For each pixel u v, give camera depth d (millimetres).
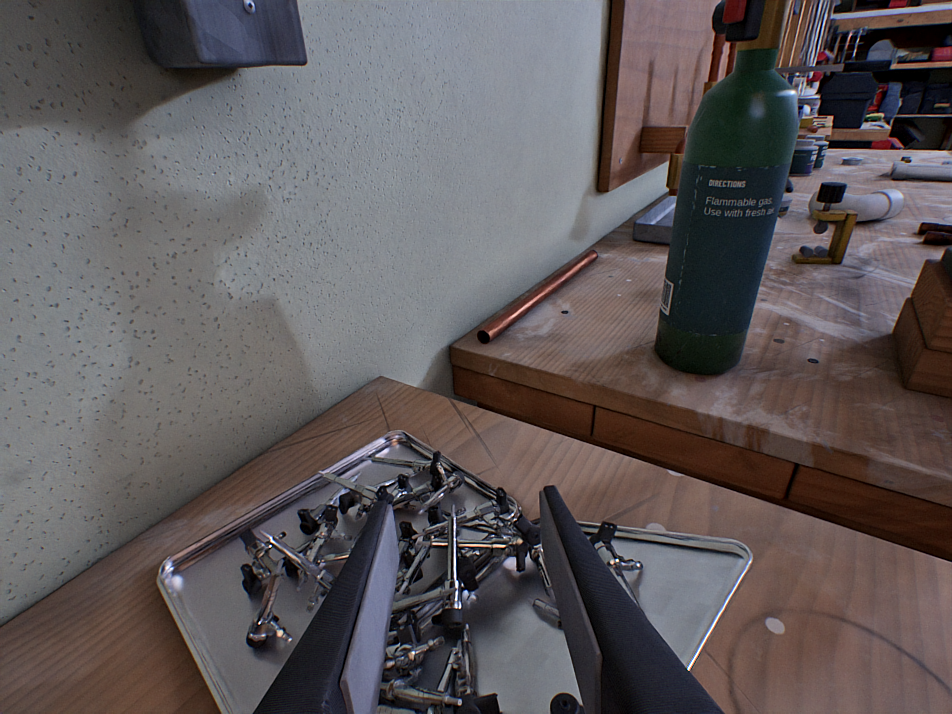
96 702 193
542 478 293
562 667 157
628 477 290
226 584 236
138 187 234
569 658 159
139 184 234
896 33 4274
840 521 387
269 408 328
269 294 308
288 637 201
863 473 333
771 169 339
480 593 216
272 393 327
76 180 213
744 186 345
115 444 252
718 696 186
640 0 662
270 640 209
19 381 213
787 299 561
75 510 243
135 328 247
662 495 277
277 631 201
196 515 277
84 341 230
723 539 177
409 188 394
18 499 223
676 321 414
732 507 267
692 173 364
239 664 201
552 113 569
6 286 202
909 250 695
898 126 4221
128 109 223
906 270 627
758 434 361
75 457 238
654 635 78
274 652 204
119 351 243
